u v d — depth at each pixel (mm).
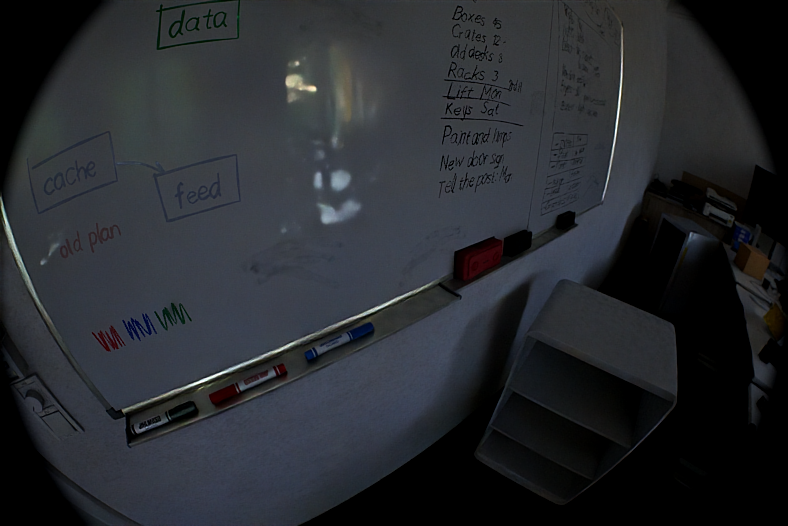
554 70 633
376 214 498
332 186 426
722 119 1706
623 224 2163
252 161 339
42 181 169
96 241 245
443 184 563
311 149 381
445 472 1191
